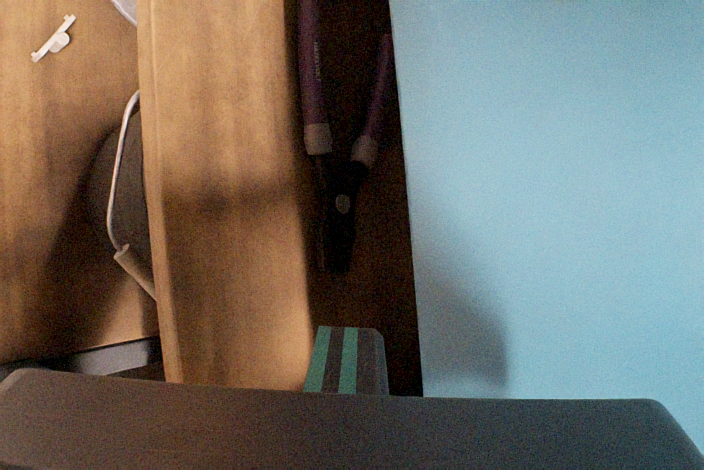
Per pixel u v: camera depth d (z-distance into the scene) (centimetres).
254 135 32.6
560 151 13.9
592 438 7.0
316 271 35.2
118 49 66.1
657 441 6.9
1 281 56.4
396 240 40.0
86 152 63.3
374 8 39.6
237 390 7.9
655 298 12.5
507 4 14.5
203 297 30.0
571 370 14.1
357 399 7.9
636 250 12.8
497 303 15.5
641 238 12.7
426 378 17.3
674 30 11.7
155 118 28.7
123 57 66.5
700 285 11.8
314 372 11.4
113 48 65.7
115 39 65.8
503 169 15.1
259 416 7.4
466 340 16.3
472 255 15.9
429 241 16.9
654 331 12.6
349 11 38.0
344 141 37.2
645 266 12.7
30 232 58.7
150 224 29.7
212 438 6.8
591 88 13.2
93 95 64.0
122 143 47.1
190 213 29.7
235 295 31.3
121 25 66.3
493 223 15.4
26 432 6.6
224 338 30.7
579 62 13.4
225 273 30.9
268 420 7.3
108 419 7.0
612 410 7.7
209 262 30.3
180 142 29.4
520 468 6.5
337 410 7.6
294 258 34.1
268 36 33.4
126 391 7.7
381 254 39.0
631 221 12.8
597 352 13.6
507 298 15.3
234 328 31.1
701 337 11.8
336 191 35.1
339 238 35.7
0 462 5.9
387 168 39.7
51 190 60.5
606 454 6.7
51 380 7.8
